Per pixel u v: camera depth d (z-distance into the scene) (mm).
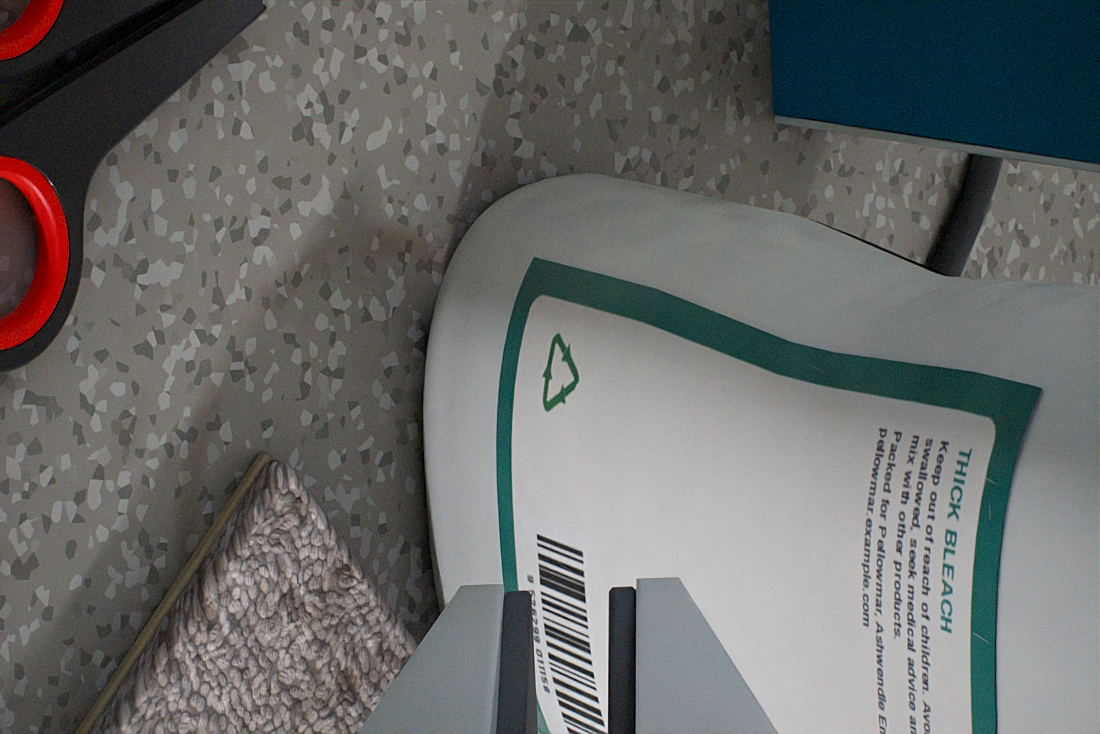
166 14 477
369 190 514
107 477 487
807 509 439
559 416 487
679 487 463
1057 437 398
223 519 500
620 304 479
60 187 467
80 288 480
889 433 424
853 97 553
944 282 453
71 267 470
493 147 530
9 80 460
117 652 492
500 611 196
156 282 489
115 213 482
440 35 520
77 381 481
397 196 518
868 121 550
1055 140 512
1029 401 404
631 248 487
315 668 507
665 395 466
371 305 517
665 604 196
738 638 456
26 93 466
